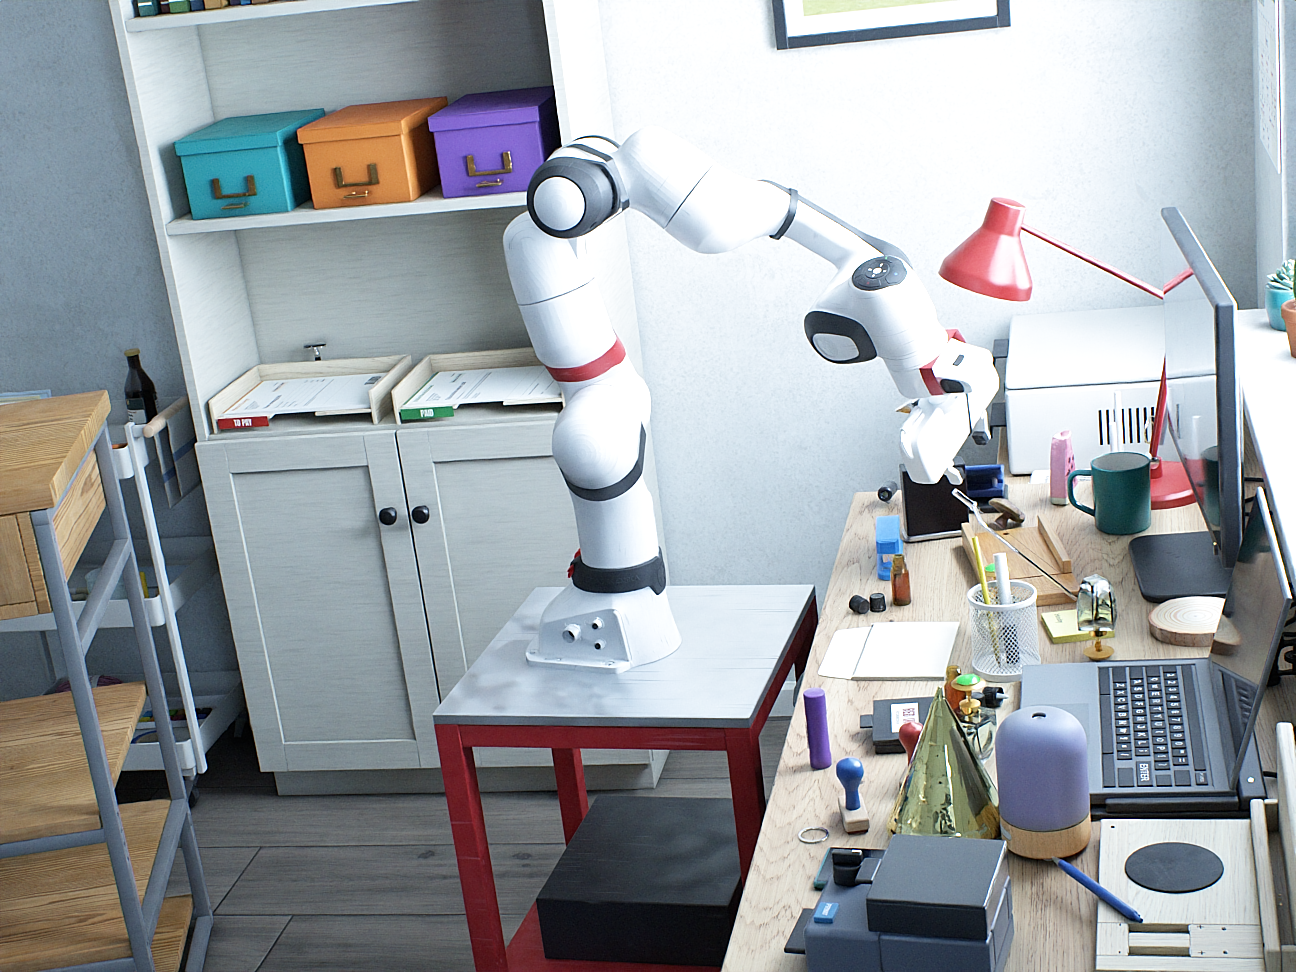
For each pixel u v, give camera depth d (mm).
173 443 3803
